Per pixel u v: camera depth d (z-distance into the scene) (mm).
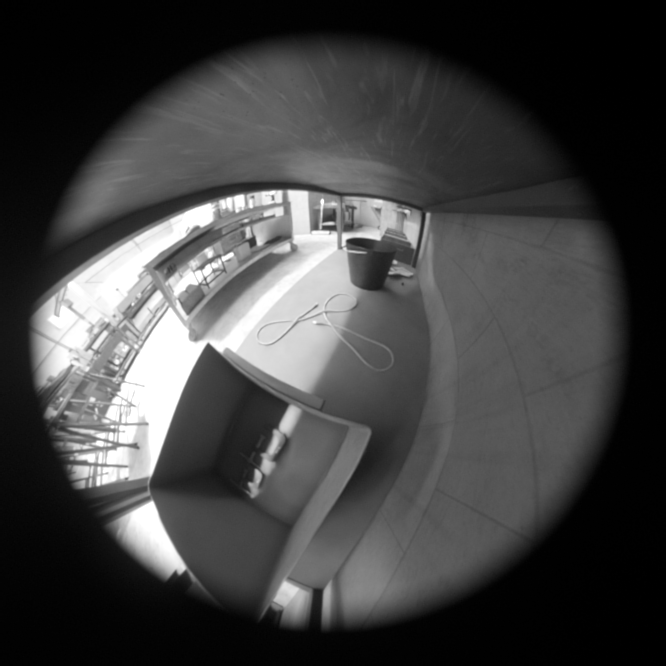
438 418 252
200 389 186
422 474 130
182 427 94
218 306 1120
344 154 93
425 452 197
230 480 119
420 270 934
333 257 1044
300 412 359
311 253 1777
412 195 321
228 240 2637
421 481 109
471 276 234
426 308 707
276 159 84
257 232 1799
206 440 156
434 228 522
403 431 297
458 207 134
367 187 411
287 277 1332
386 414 347
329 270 884
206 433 167
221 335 866
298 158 101
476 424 93
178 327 963
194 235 425
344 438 299
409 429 297
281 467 223
